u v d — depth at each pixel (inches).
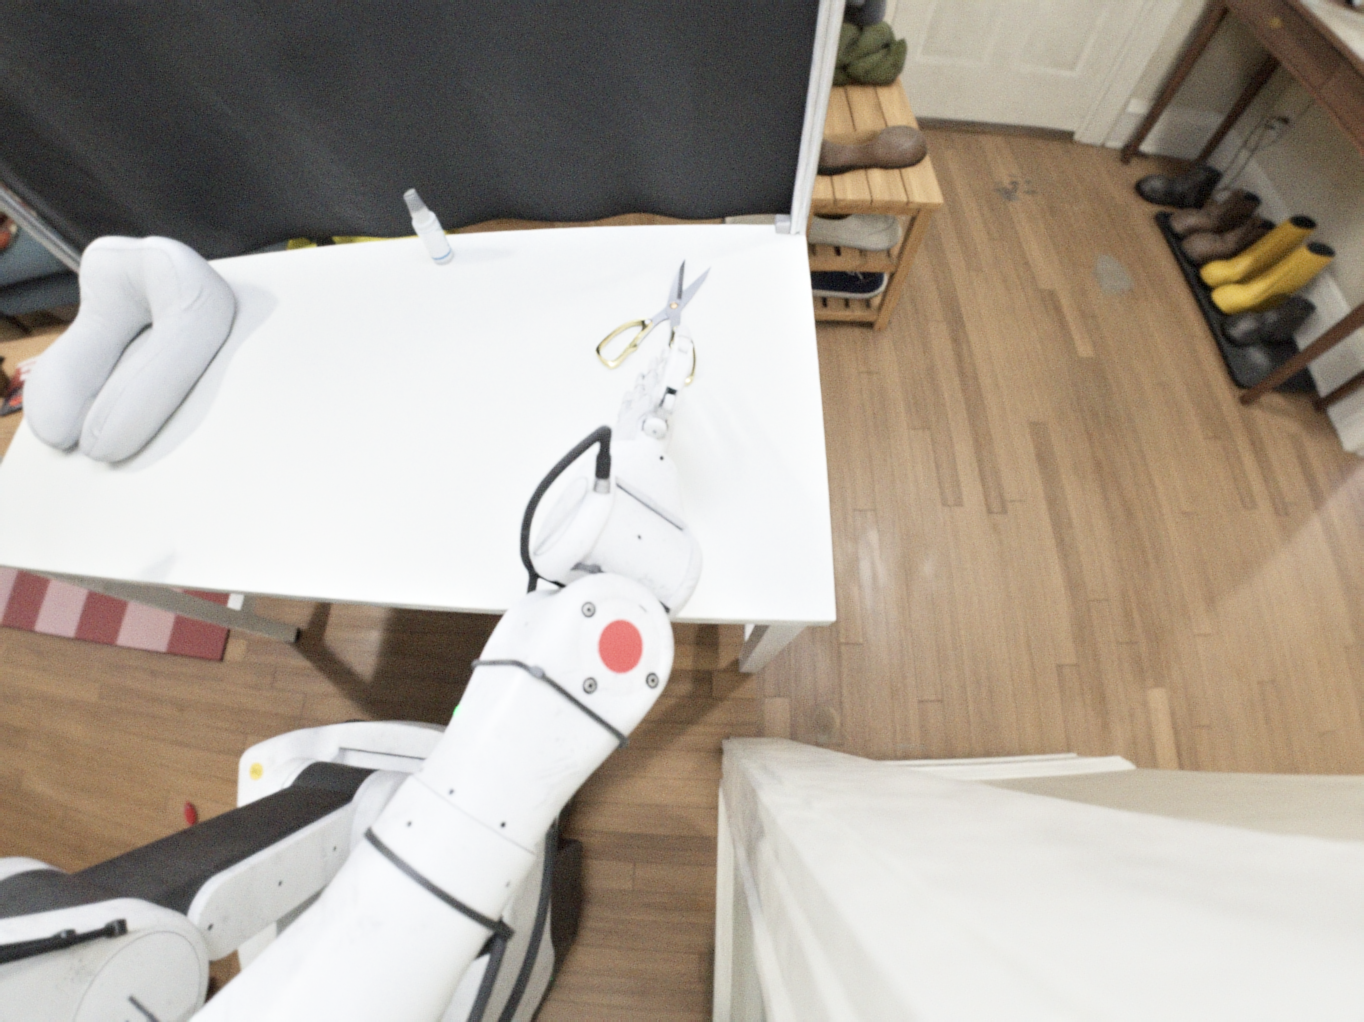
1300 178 54.13
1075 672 44.97
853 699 45.65
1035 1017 2.38
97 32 17.40
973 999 2.67
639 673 11.83
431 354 25.53
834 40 18.23
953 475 53.15
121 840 42.84
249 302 28.12
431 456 23.31
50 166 22.85
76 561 22.39
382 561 21.53
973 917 3.54
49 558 22.55
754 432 22.83
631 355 24.74
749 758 23.38
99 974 10.95
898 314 61.33
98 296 25.38
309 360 26.00
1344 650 42.77
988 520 51.10
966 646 46.68
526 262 27.52
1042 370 57.43
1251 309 57.50
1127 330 59.12
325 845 23.33
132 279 25.33
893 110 49.21
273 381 25.66
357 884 8.52
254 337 26.99
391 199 26.66
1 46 16.45
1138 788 25.24
